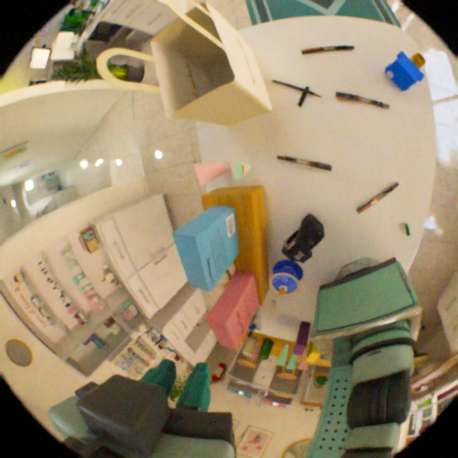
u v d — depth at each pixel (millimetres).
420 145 190
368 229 349
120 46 879
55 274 804
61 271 864
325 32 164
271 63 269
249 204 380
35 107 426
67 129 1263
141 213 1402
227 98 216
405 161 232
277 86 298
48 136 1049
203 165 370
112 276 1288
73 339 737
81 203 1060
